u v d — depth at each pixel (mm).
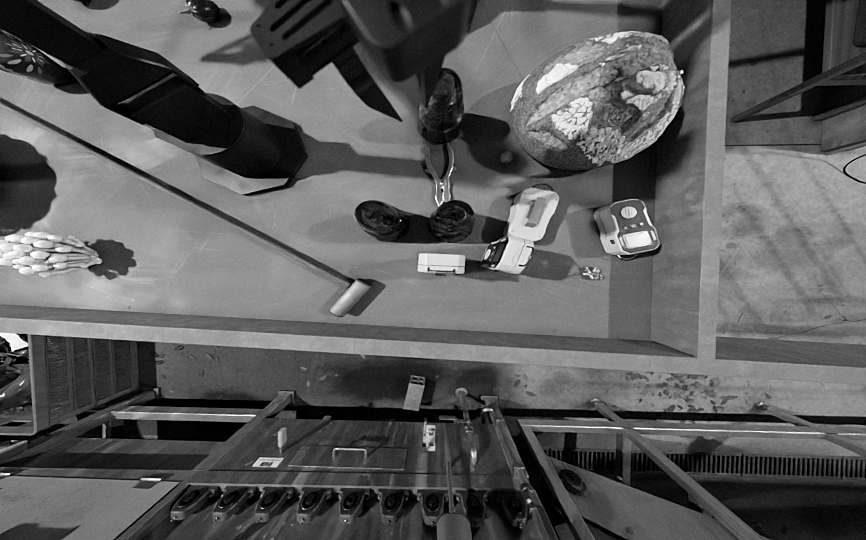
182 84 253
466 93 381
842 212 1035
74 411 951
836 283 1045
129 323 346
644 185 376
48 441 834
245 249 401
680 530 584
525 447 1115
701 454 1088
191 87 260
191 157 399
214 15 380
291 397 1130
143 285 409
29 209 411
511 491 659
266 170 380
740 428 906
